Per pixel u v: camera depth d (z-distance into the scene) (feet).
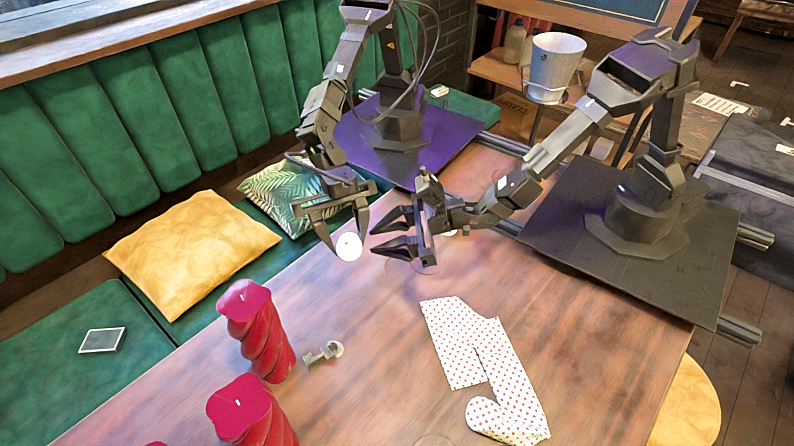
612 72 2.019
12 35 3.277
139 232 3.999
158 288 3.611
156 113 4.040
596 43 11.510
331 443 2.050
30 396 3.179
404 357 2.367
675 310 2.429
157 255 3.764
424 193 2.061
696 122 8.575
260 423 1.507
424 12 6.897
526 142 7.467
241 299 1.874
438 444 2.041
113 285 3.924
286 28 4.725
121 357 3.399
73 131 3.584
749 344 2.357
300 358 2.369
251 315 1.812
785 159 5.193
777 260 5.507
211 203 4.273
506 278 2.756
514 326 2.501
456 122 3.906
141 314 3.711
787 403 4.556
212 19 3.859
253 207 4.667
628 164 7.420
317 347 2.417
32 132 3.366
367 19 2.423
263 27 4.460
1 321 3.970
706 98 9.258
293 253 4.177
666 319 2.524
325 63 5.405
